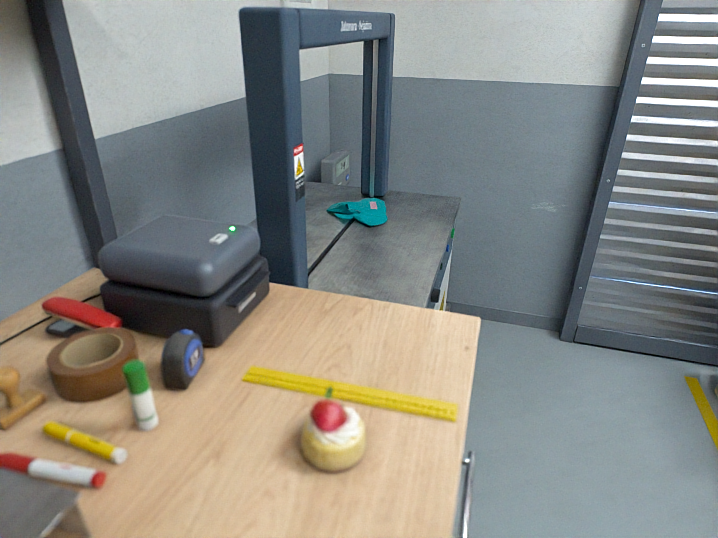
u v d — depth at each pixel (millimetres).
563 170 2092
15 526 442
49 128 888
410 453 601
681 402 1987
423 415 656
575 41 1874
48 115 882
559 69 1930
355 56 2131
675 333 2193
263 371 731
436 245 1394
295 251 1022
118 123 1045
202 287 735
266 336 816
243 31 845
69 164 921
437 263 1292
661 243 2048
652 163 1931
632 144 1922
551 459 1721
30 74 838
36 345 786
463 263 2417
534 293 2379
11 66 805
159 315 779
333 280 1201
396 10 2004
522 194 2186
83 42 931
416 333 830
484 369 2158
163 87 1164
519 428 1850
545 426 1860
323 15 976
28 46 828
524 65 1959
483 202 2253
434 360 765
